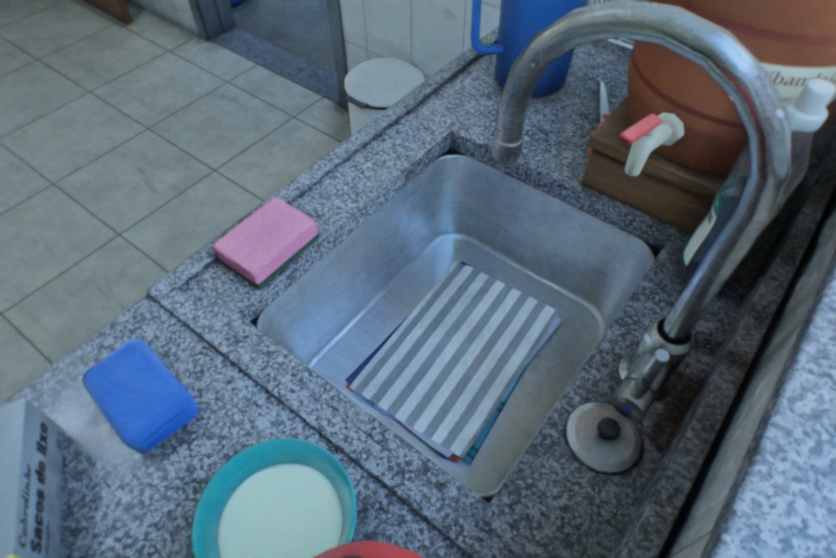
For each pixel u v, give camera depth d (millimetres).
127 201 1951
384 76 1720
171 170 2048
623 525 477
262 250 626
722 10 494
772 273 552
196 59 2497
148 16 2732
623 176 684
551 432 528
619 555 413
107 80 2402
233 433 530
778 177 346
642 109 624
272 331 675
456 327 802
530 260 863
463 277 859
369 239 768
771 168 344
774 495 240
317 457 468
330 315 773
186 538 474
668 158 635
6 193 1980
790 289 574
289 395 544
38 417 494
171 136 2168
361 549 280
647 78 597
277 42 2579
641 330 596
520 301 830
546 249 829
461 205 880
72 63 2484
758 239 673
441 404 731
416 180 798
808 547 228
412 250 877
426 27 1747
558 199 759
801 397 268
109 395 523
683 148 608
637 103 630
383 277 842
